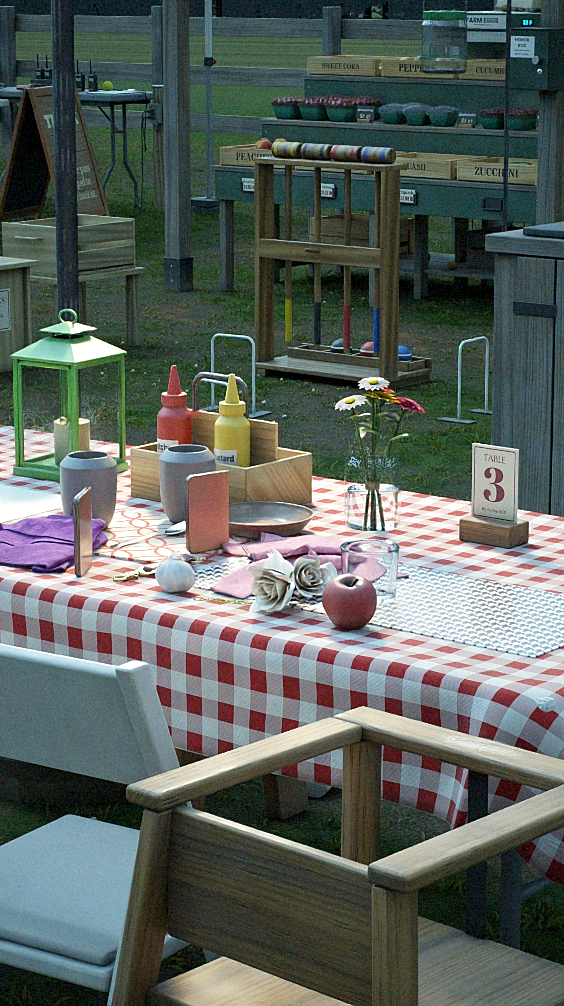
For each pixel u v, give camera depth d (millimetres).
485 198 10426
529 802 2352
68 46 4368
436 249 13182
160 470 3407
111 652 3004
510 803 2648
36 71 15644
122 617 2981
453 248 13085
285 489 3519
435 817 4390
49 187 16857
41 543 3225
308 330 10257
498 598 3020
